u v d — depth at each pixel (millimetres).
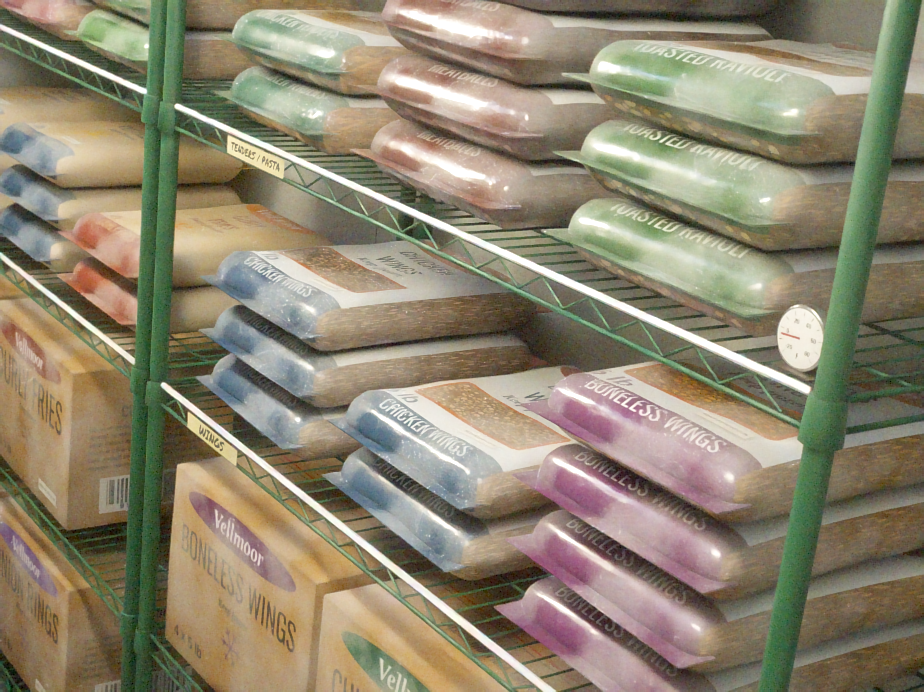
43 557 2750
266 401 2012
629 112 1393
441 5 1613
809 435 1162
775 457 1347
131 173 2652
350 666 1837
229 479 2177
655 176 1348
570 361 2162
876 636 1532
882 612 1491
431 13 1617
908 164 1358
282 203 2815
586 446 1501
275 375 1955
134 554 2320
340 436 1963
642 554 1381
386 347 1987
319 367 1913
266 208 2656
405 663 1738
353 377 1935
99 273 2467
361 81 1809
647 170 1358
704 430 1380
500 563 1688
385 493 1783
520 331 2252
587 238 1431
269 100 1923
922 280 1375
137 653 2316
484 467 1647
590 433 1448
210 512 2130
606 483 1459
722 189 1280
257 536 2019
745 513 1331
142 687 2338
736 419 1409
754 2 1652
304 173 2738
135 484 2285
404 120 1727
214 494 2121
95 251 2416
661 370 1535
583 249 1447
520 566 1718
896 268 1356
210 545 2140
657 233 1371
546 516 1562
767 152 1266
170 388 2166
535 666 1762
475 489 1636
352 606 1854
